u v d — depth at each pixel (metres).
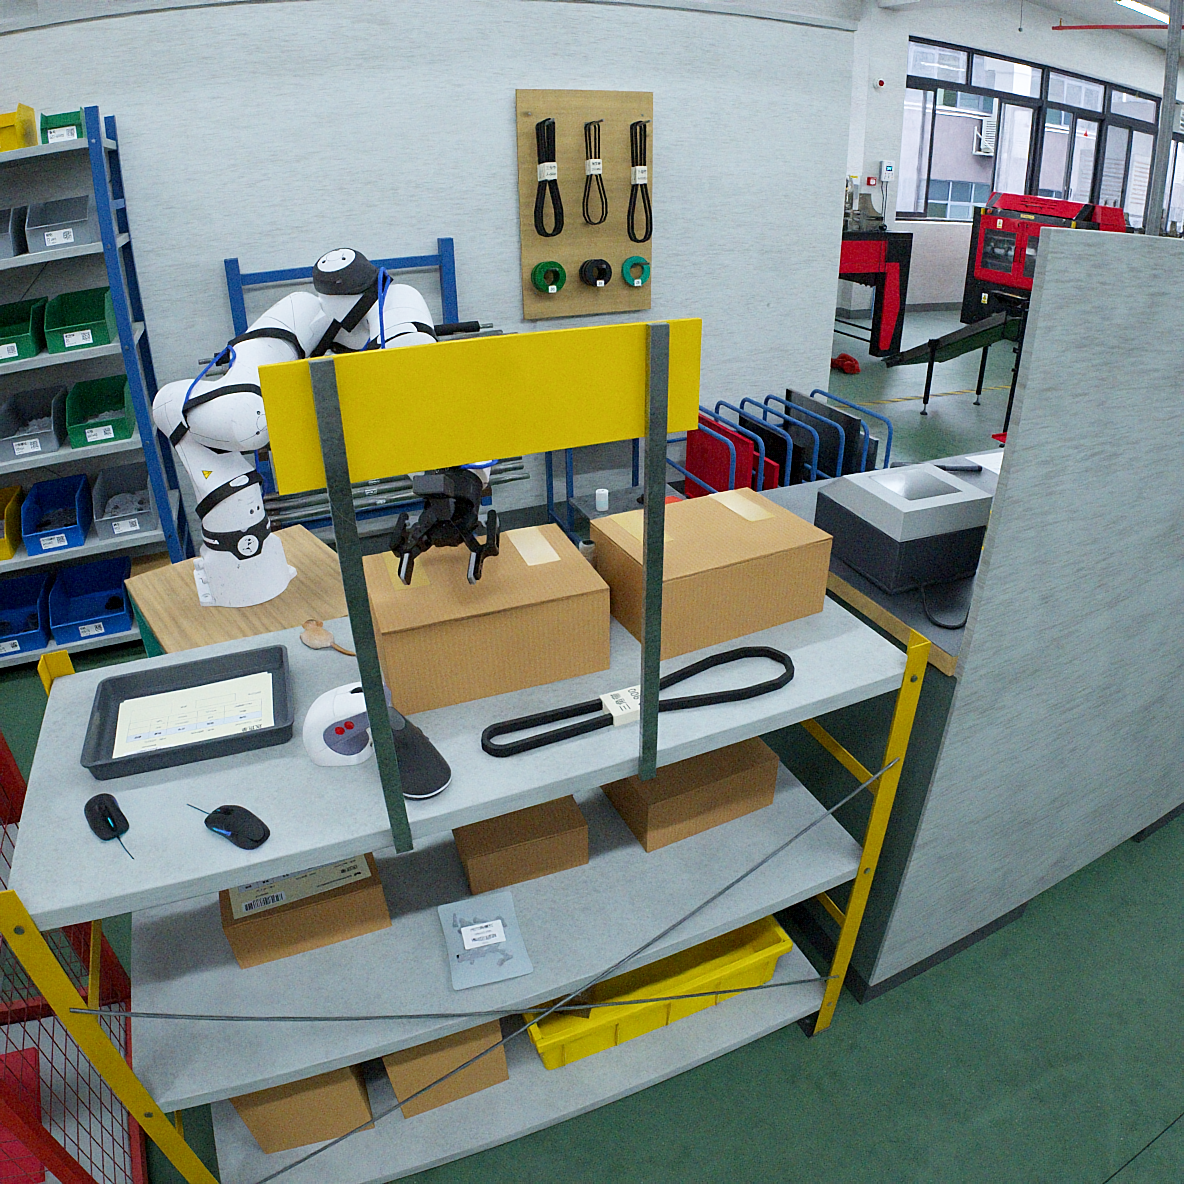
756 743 1.431
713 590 1.142
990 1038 1.502
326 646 1.181
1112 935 1.699
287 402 0.635
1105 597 1.284
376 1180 1.184
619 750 0.984
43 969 0.755
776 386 3.979
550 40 2.864
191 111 2.487
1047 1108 1.343
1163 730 1.659
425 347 0.662
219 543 1.347
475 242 3.104
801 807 1.437
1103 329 1.001
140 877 0.785
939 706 1.248
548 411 0.733
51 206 2.357
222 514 1.327
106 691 1.044
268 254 2.811
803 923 1.771
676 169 3.295
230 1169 1.166
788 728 1.687
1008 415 4.672
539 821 1.294
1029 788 1.461
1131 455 1.148
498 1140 1.262
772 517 1.272
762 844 1.360
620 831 1.394
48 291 2.535
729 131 3.309
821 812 1.424
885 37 7.148
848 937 1.405
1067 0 7.316
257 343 1.318
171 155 2.524
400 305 1.327
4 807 1.225
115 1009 1.457
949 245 8.746
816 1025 1.531
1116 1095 1.341
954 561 1.373
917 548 1.324
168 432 1.291
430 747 0.923
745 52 3.176
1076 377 1.017
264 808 0.887
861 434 3.721
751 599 1.184
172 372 2.843
